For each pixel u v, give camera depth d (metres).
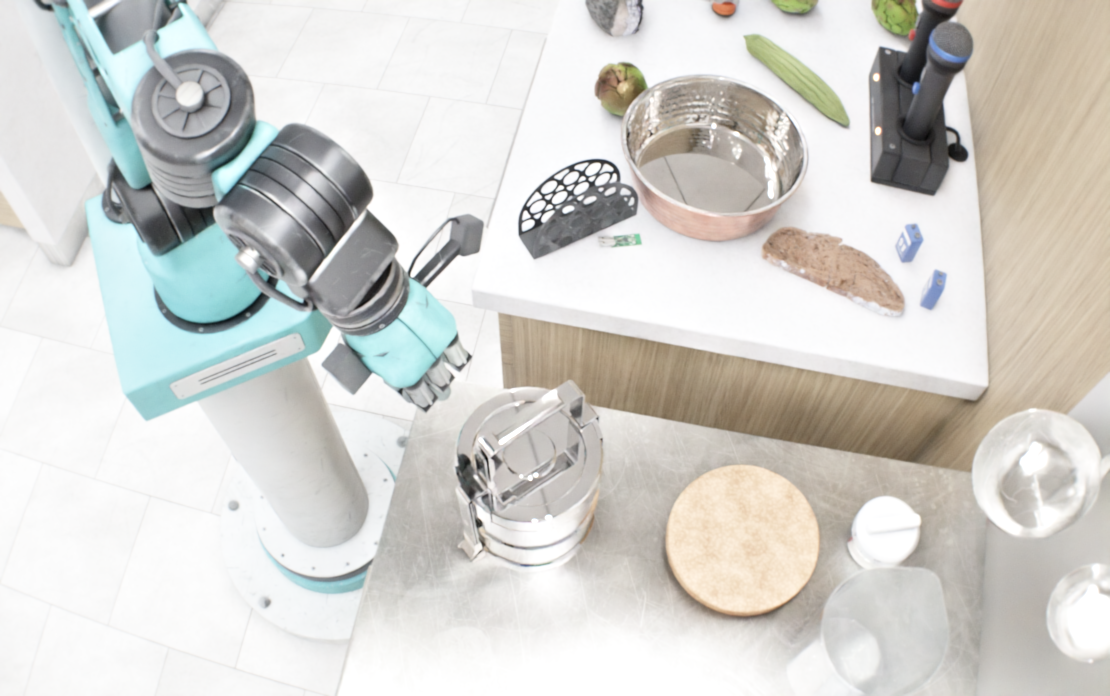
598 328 1.075
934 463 1.156
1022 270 0.960
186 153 0.491
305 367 1.268
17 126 1.809
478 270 1.070
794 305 1.056
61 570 1.780
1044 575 0.755
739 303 1.055
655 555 0.911
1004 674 0.782
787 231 1.086
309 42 2.549
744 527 0.893
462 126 2.389
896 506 0.891
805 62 1.254
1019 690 0.740
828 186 1.144
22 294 2.119
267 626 1.752
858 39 1.285
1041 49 0.960
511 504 0.771
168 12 0.544
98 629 1.723
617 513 0.932
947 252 1.100
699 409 1.239
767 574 0.869
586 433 0.804
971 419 1.049
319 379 2.025
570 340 1.151
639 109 1.113
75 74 0.914
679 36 1.270
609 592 0.891
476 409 0.813
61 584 1.765
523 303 1.061
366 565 1.693
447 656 0.856
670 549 0.881
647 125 1.146
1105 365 0.724
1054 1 0.923
